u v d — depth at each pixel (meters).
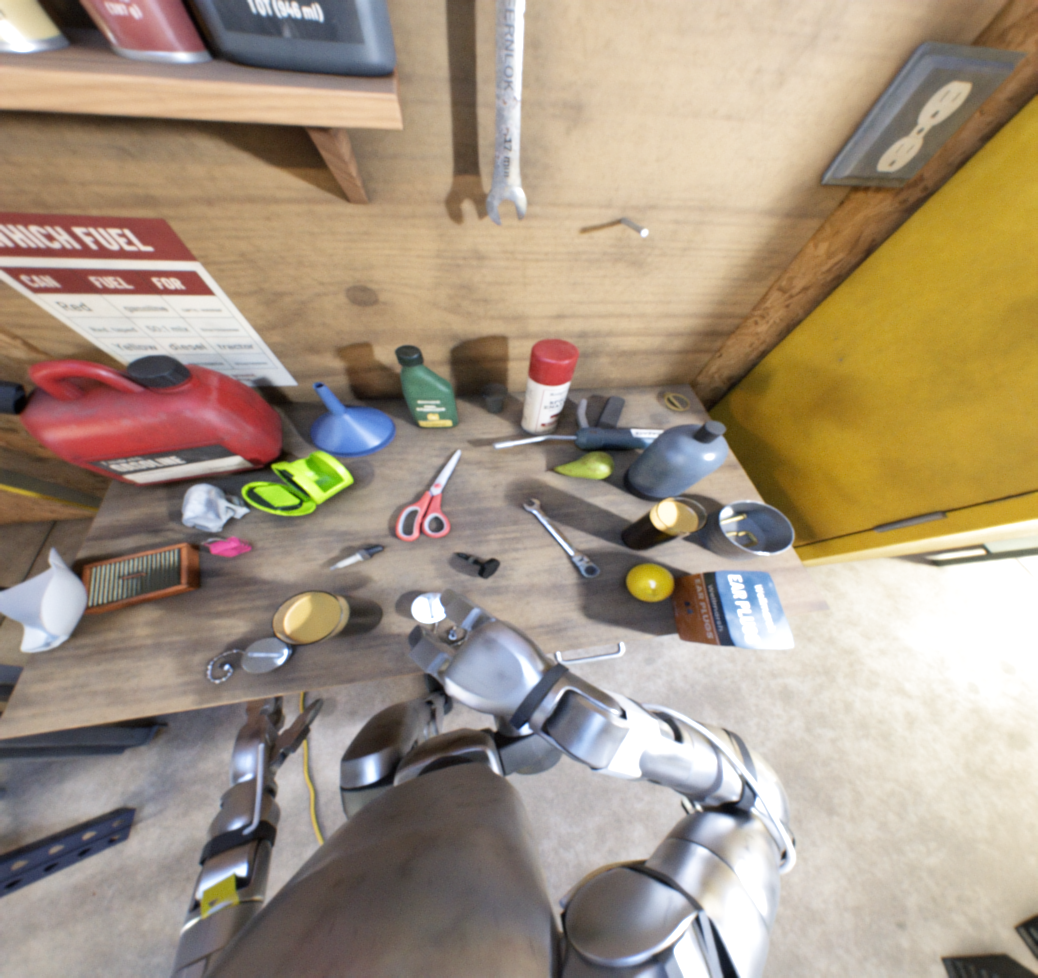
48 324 0.429
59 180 0.306
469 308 0.486
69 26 0.234
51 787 0.935
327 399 0.501
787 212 0.416
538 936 0.178
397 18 0.248
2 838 0.881
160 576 0.443
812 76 0.305
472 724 1.078
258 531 0.499
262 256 0.386
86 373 0.378
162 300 0.418
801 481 0.663
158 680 0.398
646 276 0.474
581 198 0.373
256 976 0.175
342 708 1.074
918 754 1.124
